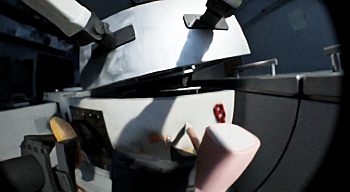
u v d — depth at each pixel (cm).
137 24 25.7
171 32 25.0
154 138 24.4
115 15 26.4
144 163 6.1
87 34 12.3
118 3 56.9
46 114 20.8
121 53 25.8
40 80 50.6
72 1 6.1
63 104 30.7
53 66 75.4
